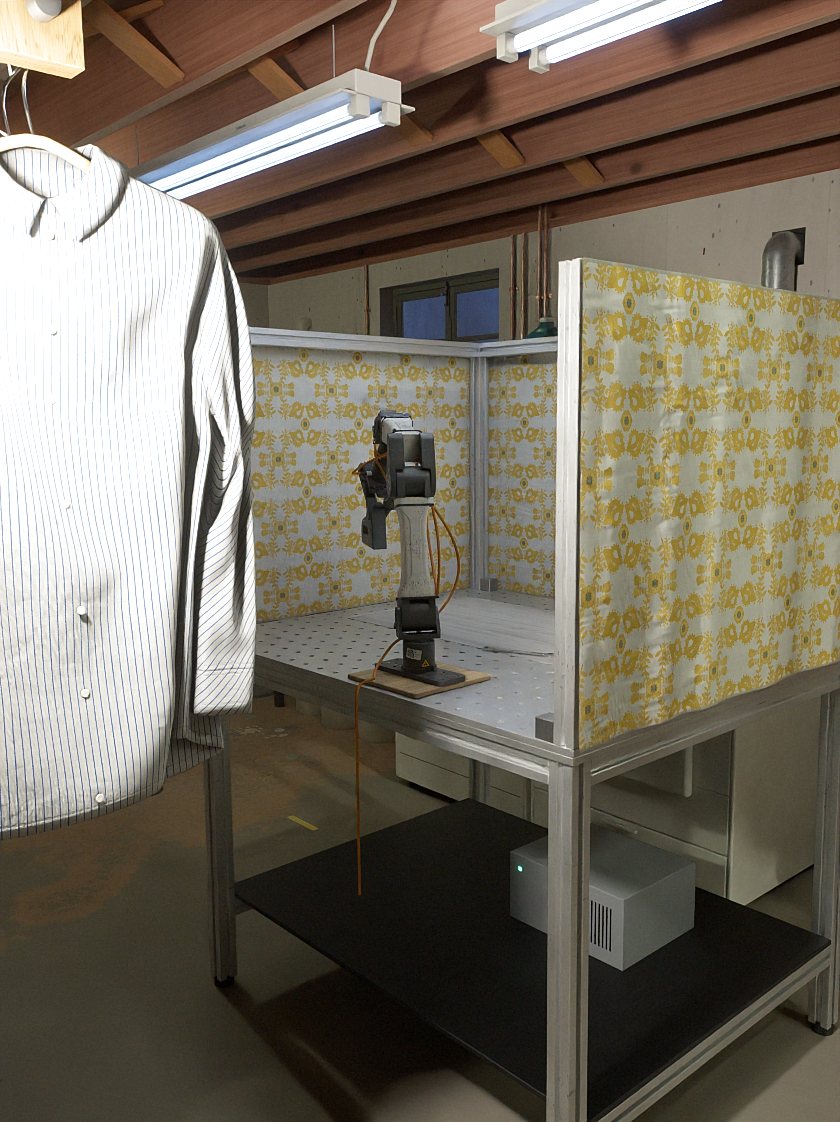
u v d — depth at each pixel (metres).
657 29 2.355
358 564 2.687
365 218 4.483
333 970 2.524
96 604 1.138
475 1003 1.970
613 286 1.448
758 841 2.786
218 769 2.377
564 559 1.483
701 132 3.189
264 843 3.290
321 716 4.572
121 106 2.688
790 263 3.212
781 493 1.829
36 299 1.061
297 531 2.539
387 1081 2.100
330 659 2.097
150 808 3.601
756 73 2.607
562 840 1.563
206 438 1.201
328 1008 2.361
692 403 1.613
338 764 4.046
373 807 3.589
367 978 2.062
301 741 4.344
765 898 2.889
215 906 2.424
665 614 1.613
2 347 1.063
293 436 2.503
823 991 2.234
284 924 2.286
